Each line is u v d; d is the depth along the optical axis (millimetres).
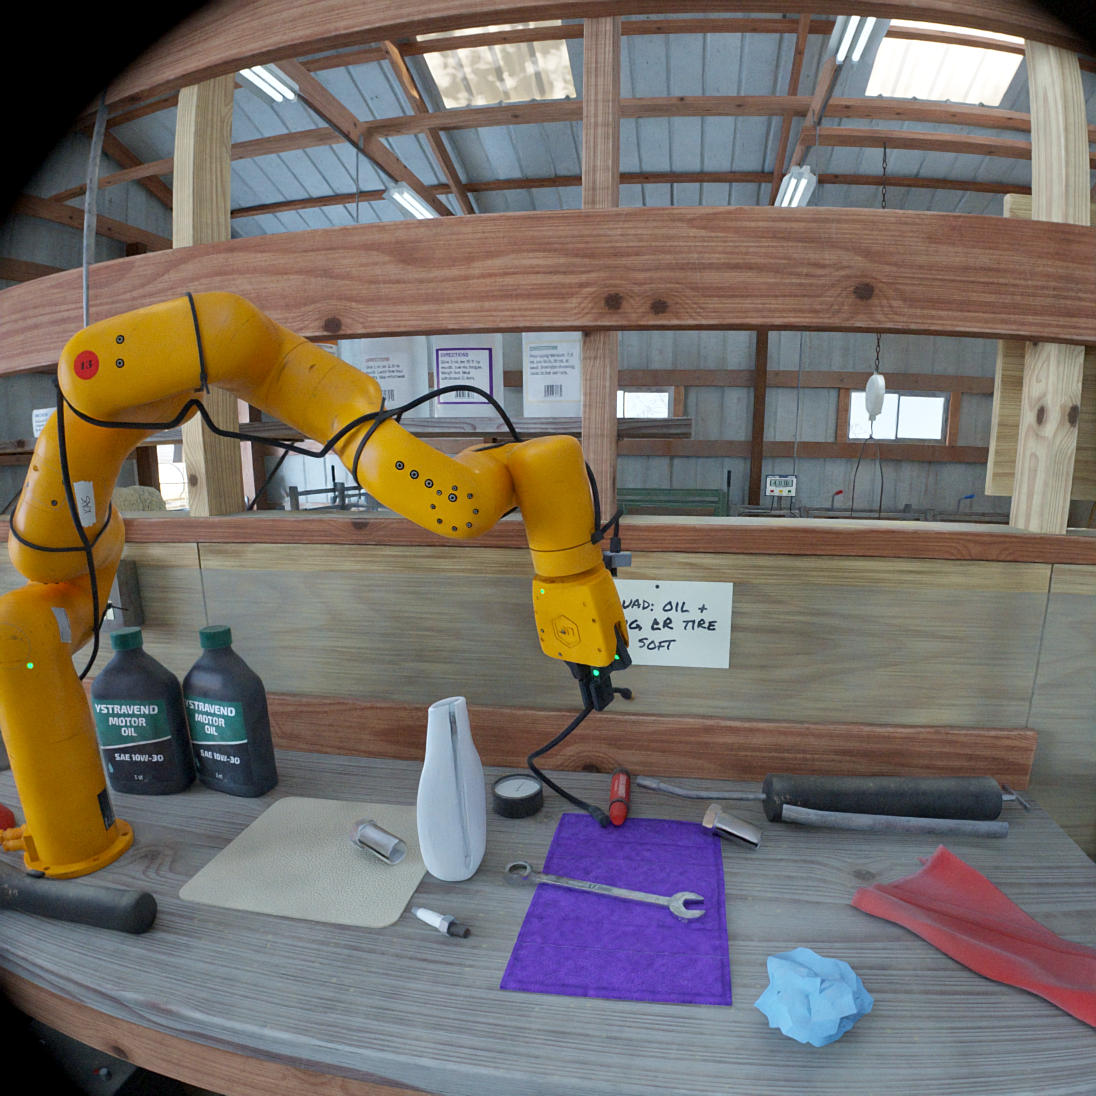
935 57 3353
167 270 797
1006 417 850
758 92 3775
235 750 788
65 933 529
